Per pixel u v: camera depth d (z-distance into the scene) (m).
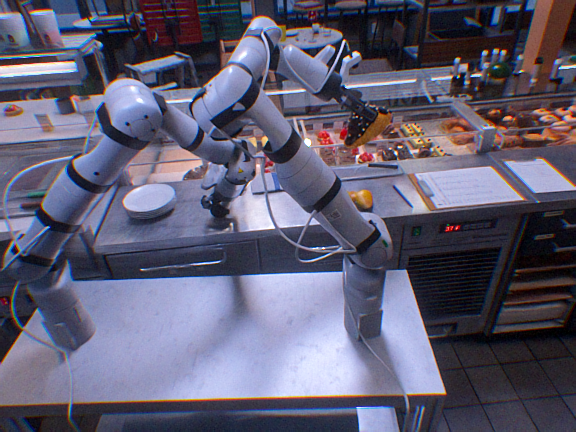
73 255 1.299
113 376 0.986
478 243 1.421
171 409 0.953
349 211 0.796
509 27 3.647
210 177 1.157
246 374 0.970
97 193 0.825
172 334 1.075
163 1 4.425
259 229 1.274
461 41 3.223
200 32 4.625
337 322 1.077
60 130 1.761
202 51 5.107
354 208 0.803
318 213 0.790
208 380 0.963
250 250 1.323
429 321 1.643
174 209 1.386
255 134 2.218
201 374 0.977
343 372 0.961
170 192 1.396
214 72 5.198
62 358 1.035
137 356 1.027
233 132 0.702
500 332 1.727
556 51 1.925
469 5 3.092
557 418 1.550
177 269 1.342
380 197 1.377
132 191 1.409
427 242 1.396
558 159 1.511
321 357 0.996
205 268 1.351
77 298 1.020
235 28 4.700
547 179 1.403
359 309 0.972
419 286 1.531
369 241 0.830
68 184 0.802
